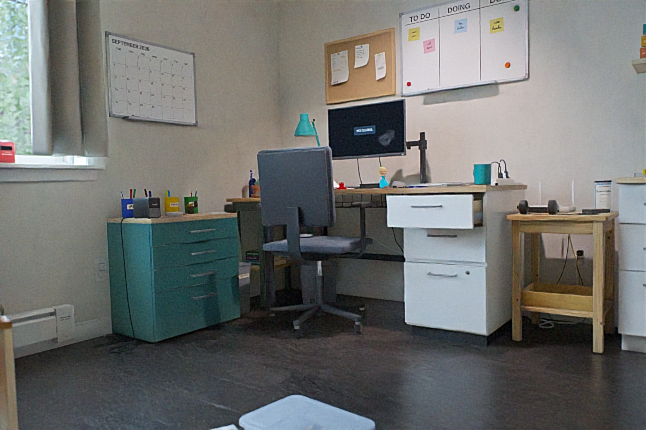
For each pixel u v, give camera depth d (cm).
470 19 301.5
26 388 202.3
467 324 239.1
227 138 347.4
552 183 281.5
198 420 169.9
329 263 338.0
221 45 342.2
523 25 284.5
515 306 244.9
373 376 205.4
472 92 304.4
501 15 291.1
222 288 291.5
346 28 352.7
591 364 212.4
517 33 286.6
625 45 257.7
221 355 236.7
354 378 203.7
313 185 248.5
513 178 293.5
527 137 287.7
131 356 238.8
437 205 224.0
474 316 237.0
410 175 331.1
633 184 219.6
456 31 306.6
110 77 276.9
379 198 345.5
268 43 379.0
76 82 246.7
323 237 291.7
